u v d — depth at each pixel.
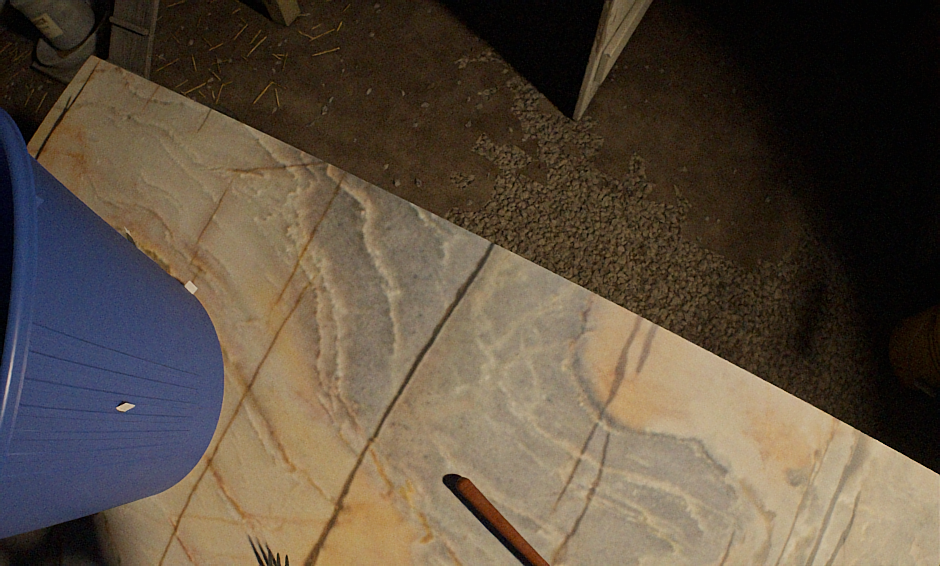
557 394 0.494
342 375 0.499
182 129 0.572
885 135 1.431
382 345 0.506
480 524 0.463
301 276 0.524
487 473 0.475
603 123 1.417
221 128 0.571
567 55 1.478
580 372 0.500
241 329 0.510
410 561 0.453
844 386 1.224
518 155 1.386
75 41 1.413
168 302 0.396
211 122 0.574
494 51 1.478
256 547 0.453
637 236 1.330
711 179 1.373
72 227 0.270
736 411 0.489
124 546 0.447
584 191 1.364
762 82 1.466
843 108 1.451
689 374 0.499
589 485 0.472
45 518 0.255
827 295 1.288
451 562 0.453
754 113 1.436
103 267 0.297
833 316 1.276
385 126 1.410
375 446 0.481
